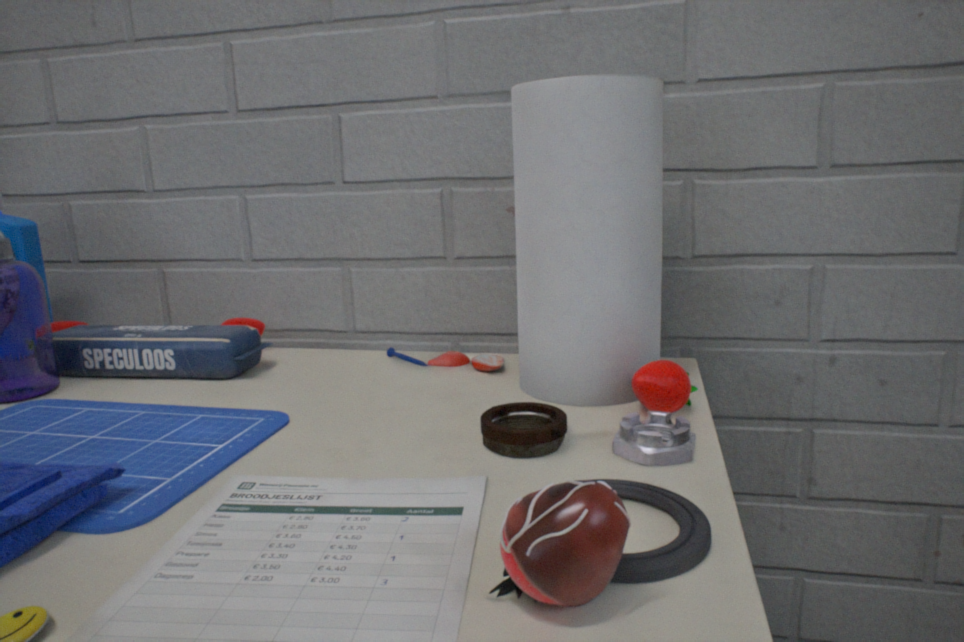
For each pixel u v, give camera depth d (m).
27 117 0.737
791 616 0.652
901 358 0.583
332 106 0.655
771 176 0.578
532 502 0.258
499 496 0.360
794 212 0.580
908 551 0.614
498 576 0.287
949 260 0.560
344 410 0.504
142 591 0.284
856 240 0.573
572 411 0.485
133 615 0.268
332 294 0.695
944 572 0.611
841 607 0.639
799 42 0.553
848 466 0.611
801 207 0.578
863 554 0.624
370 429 0.464
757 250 0.593
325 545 0.315
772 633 0.660
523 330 0.520
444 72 0.624
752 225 0.590
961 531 0.600
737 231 0.593
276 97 0.667
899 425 0.594
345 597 0.275
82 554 0.315
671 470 0.383
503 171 0.630
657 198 0.486
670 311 0.620
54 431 0.471
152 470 0.400
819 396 0.605
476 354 0.650
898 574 0.620
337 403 0.521
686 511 0.325
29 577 0.298
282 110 0.668
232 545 0.318
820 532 0.629
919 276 0.567
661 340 0.628
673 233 0.606
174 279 0.735
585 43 0.591
